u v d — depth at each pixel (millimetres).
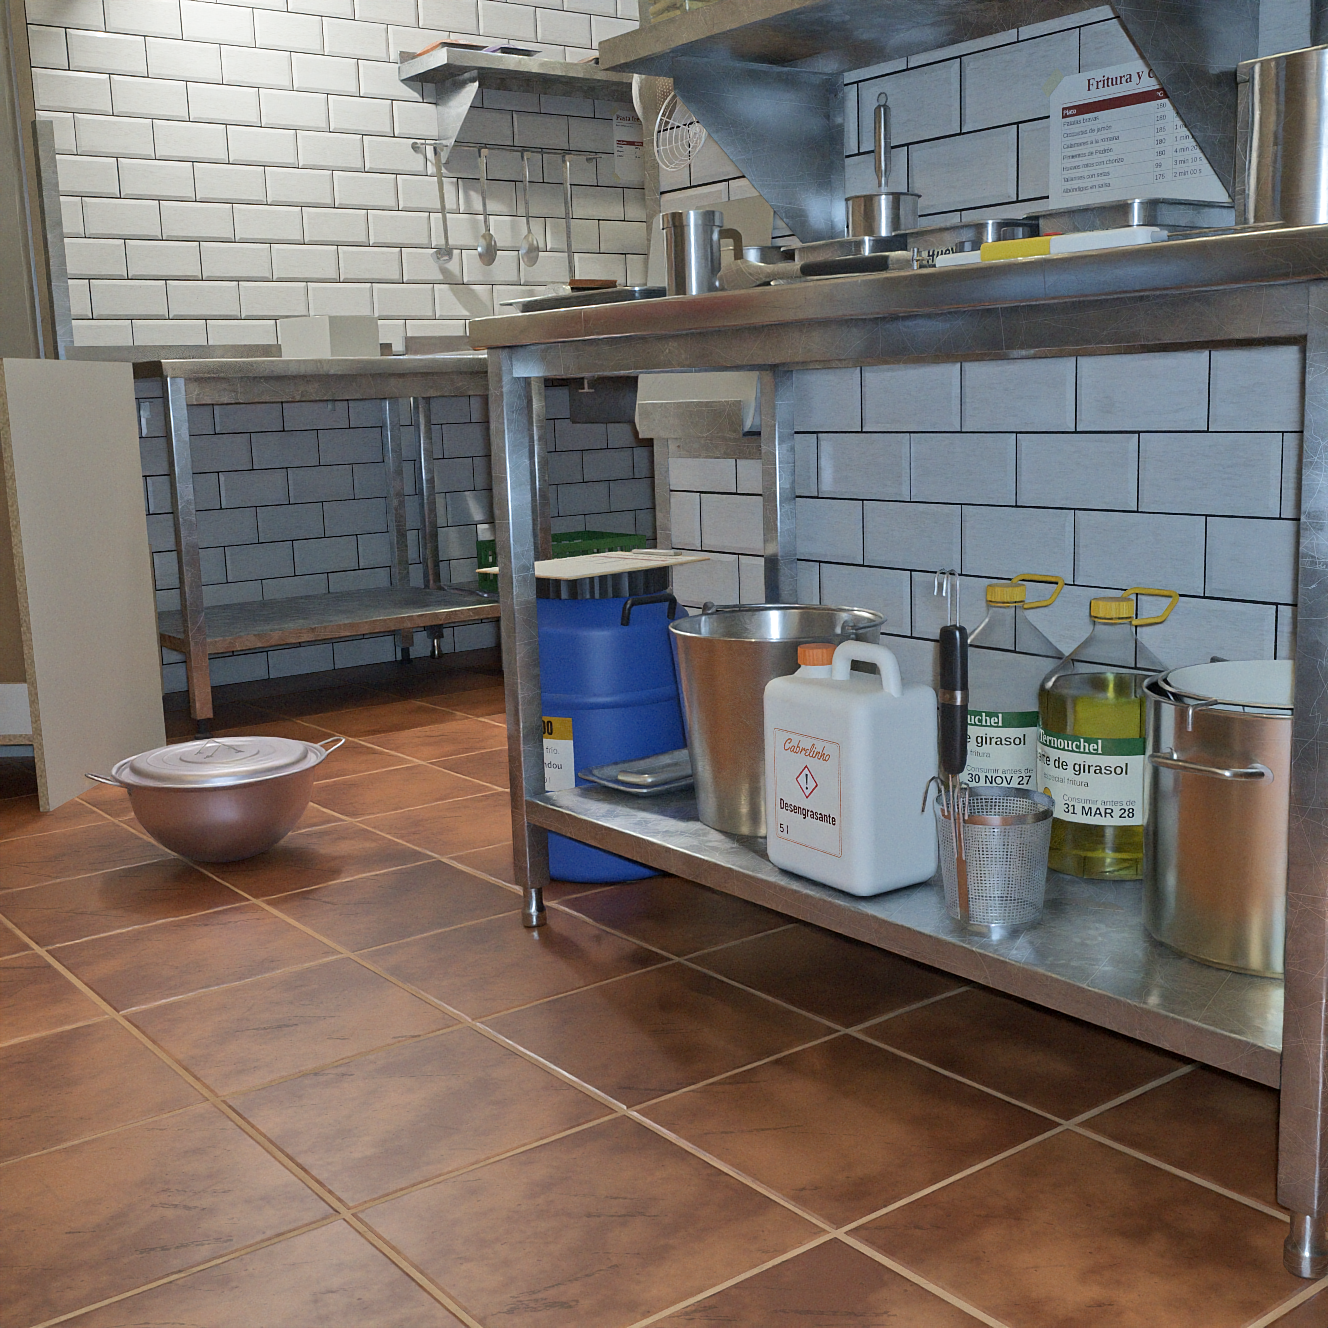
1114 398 2066
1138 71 1970
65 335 4096
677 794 2286
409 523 4762
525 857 2316
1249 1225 1458
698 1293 1380
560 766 2501
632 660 2472
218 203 4304
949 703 1618
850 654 1818
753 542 2680
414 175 4644
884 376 2388
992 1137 1644
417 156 4638
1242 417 1923
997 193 2173
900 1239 1454
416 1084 1820
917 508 2371
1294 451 1874
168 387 3600
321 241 4491
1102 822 1806
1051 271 1410
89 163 4084
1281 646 1923
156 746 3646
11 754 3640
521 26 4794
